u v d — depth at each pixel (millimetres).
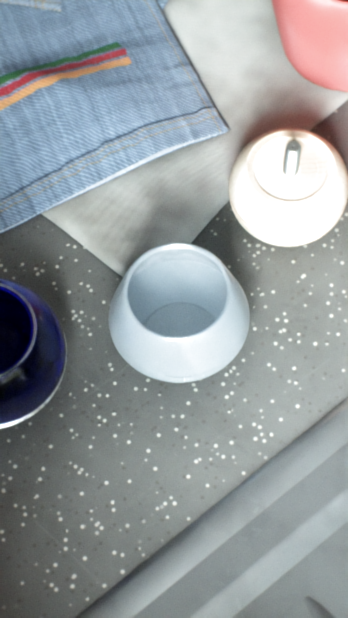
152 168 736
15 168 734
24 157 734
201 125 741
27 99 740
